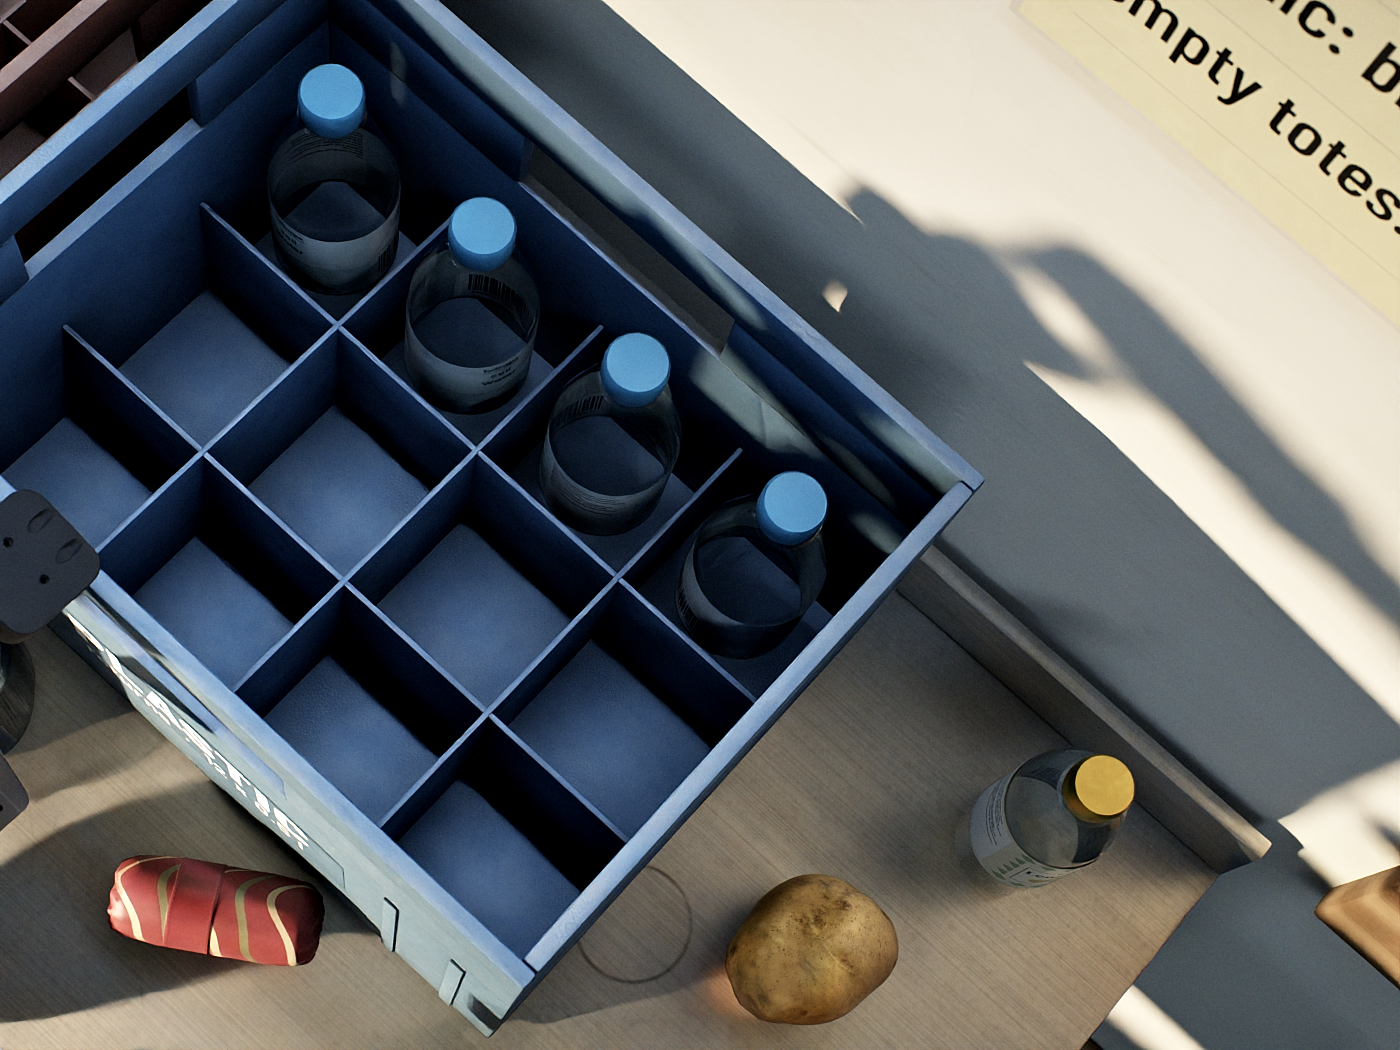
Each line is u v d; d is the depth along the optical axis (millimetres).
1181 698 1156
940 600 1219
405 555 1166
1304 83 734
